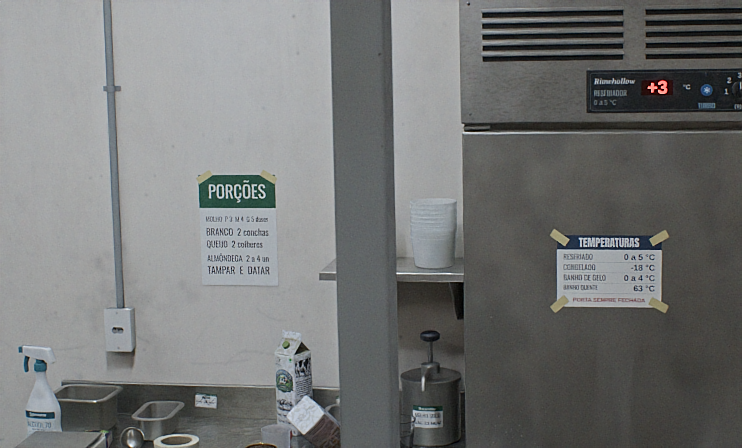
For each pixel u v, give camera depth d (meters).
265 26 3.678
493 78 2.867
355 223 1.165
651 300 2.869
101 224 3.829
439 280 3.454
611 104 2.832
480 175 2.896
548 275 2.899
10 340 3.922
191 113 3.744
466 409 2.968
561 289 2.898
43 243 3.866
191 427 3.730
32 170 3.843
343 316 1.178
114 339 3.819
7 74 3.818
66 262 3.861
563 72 2.841
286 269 3.756
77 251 3.852
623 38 2.812
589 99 2.838
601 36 2.818
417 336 3.719
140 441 3.543
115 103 3.776
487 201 2.901
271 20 3.673
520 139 2.872
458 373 3.567
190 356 3.836
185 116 3.748
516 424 2.953
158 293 3.827
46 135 3.822
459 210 3.655
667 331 2.873
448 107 3.624
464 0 2.856
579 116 2.847
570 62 2.836
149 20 3.729
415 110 3.640
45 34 3.784
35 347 3.561
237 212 3.756
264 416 3.795
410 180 3.667
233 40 3.698
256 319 3.789
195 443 3.503
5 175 3.858
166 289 3.822
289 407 3.629
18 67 3.810
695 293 2.853
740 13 2.766
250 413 3.801
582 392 2.920
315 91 3.678
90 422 3.658
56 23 3.775
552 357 2.921
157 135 3.768
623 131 2.837
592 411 2.922
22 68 3.808
